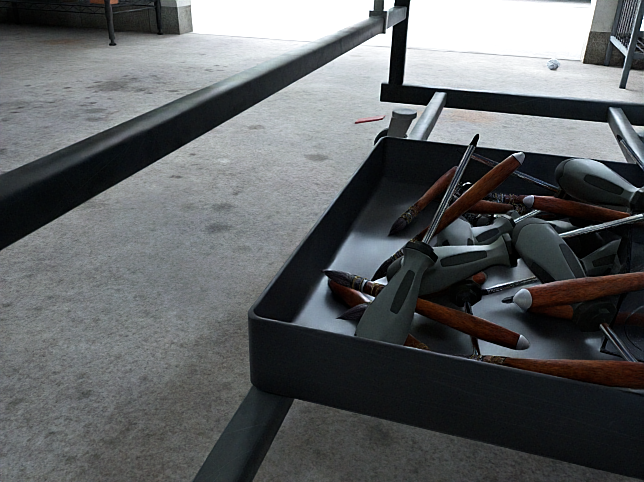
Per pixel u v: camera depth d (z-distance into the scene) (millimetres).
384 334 391
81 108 1616
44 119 1509
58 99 1700
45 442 543
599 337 452
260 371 383
